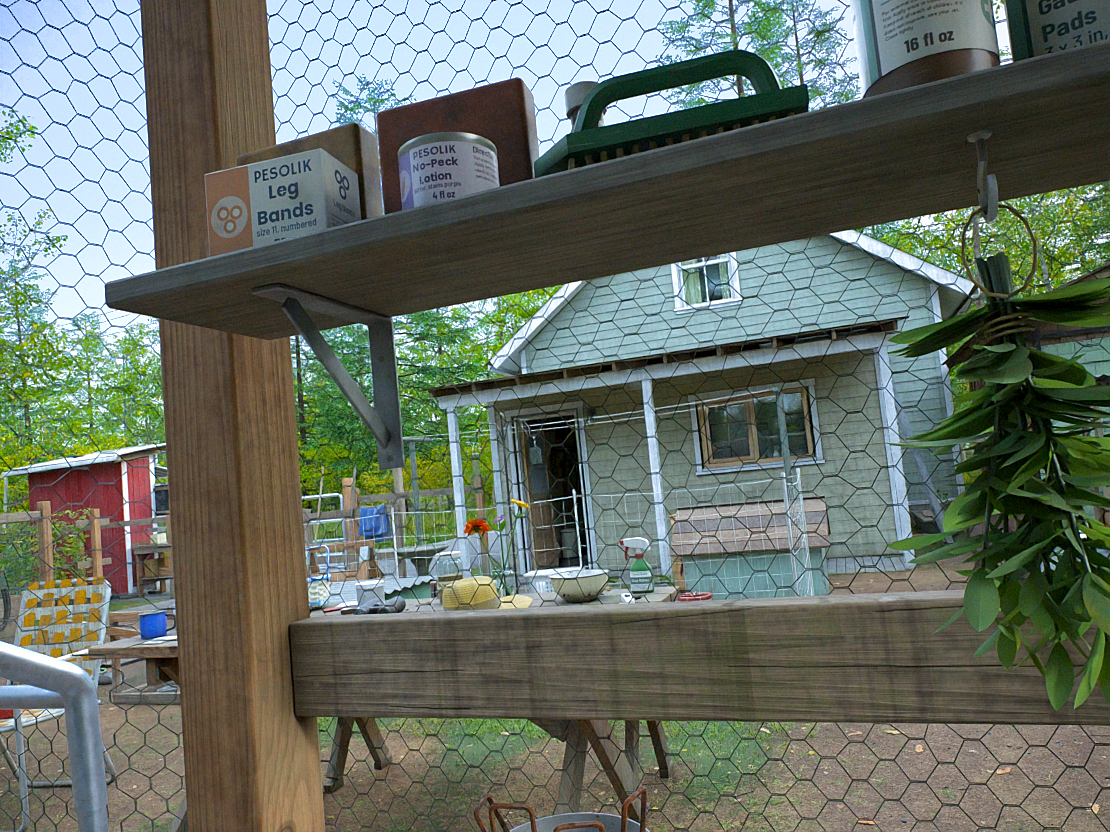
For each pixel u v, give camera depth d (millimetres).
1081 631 377
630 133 460
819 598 607
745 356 7952
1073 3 394
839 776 2768
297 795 739
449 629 693
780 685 594
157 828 2905
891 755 2912
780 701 594
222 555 719
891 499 8521
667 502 9373
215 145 742
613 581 8286
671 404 9399
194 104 752
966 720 551
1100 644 333
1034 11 407
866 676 574
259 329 658
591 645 647
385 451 657
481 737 3594
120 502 12301
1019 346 379
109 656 2487
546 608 689
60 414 47766
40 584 3609
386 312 642
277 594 745
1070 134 404
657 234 505
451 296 611
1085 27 391
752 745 3150
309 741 763
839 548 8688
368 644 721
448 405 9102
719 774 2886
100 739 785
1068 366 389
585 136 467
